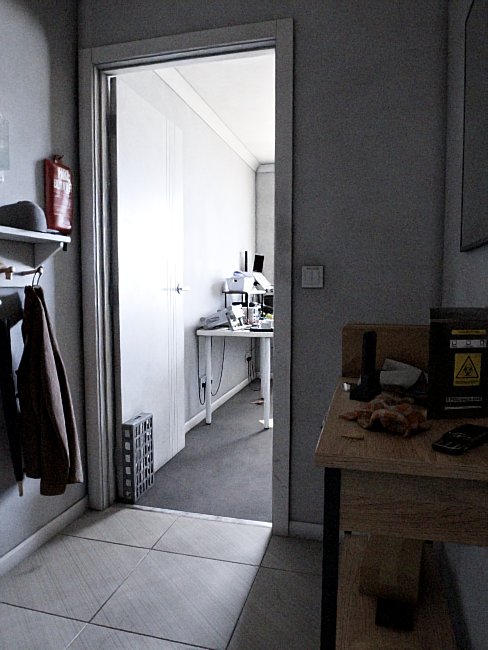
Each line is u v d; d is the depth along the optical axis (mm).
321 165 1865
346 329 1359
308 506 1995
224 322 3700
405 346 1315
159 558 1845
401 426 836
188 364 3523
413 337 1307
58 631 1433
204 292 3827
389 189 1807
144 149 2479
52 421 1708
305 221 1900
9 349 1653
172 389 2920
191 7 1946
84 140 2104
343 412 982
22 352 1817
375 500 747
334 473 757
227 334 3524
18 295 1789
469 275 1291
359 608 1273
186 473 2706
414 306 1819
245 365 5165
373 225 1834
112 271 2449
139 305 2474
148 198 2541
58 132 1988
